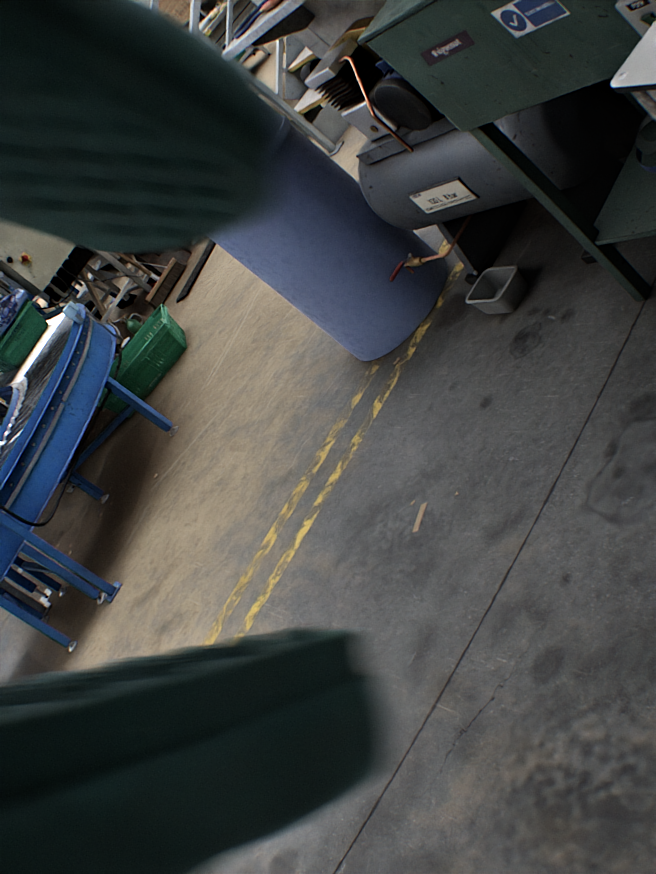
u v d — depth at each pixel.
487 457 2.544
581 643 1.887
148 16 0.062
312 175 3.120
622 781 1.595
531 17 1.707
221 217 0.078
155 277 6.682
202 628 3.254
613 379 2.307
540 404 2.493
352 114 2.859
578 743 1.732
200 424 4.514
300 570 2.969
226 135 0.069
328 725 0.061
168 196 0.073
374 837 2.000
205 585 3.437
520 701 1.923
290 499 3.313
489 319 2.968
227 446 4.073
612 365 2.342
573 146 2.426
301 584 2.913
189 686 0.050
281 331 4.397
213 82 0.067
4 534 4.012
